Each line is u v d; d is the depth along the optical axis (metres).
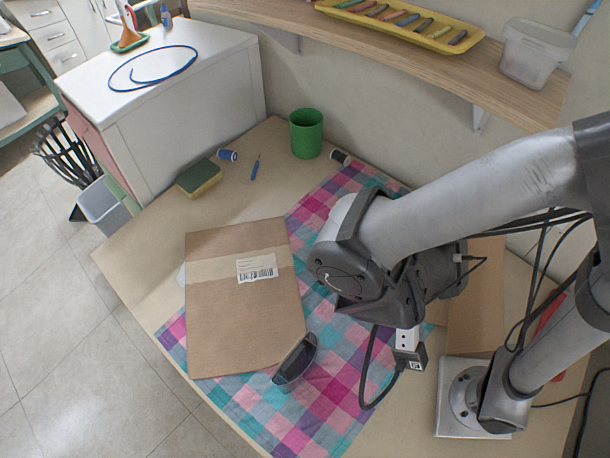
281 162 0.764
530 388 0.289
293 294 0.571
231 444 1.022
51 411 1.027
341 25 0.378
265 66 0.779
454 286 0.406
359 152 0.774
